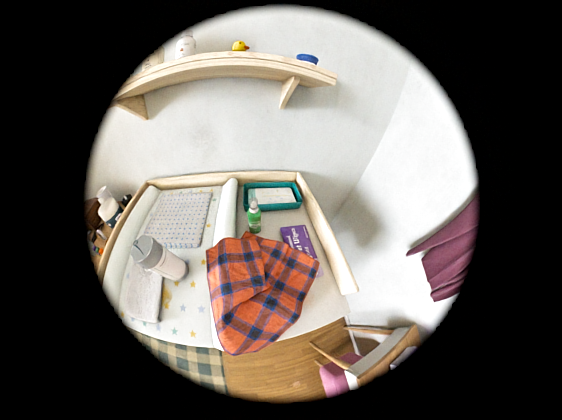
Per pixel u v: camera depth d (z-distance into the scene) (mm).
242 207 460
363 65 248
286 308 213
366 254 701
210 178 475
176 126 309
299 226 422
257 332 165
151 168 374
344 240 935
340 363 277
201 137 374
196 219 353
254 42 182
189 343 124
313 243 393
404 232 449
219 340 137
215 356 453
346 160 610
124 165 295
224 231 309
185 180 444
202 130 357
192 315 173
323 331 720
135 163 321
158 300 157
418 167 358
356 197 797
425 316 210
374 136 513
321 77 197
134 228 253
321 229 387
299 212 486
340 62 250
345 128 467
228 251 272
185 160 416
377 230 626
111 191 325
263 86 302
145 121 238
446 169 227
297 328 210
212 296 210
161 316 141
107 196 258
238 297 192
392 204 524
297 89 326
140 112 189
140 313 113
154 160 358
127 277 157
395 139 447
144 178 388
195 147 393
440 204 269
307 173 628
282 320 196
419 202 371
